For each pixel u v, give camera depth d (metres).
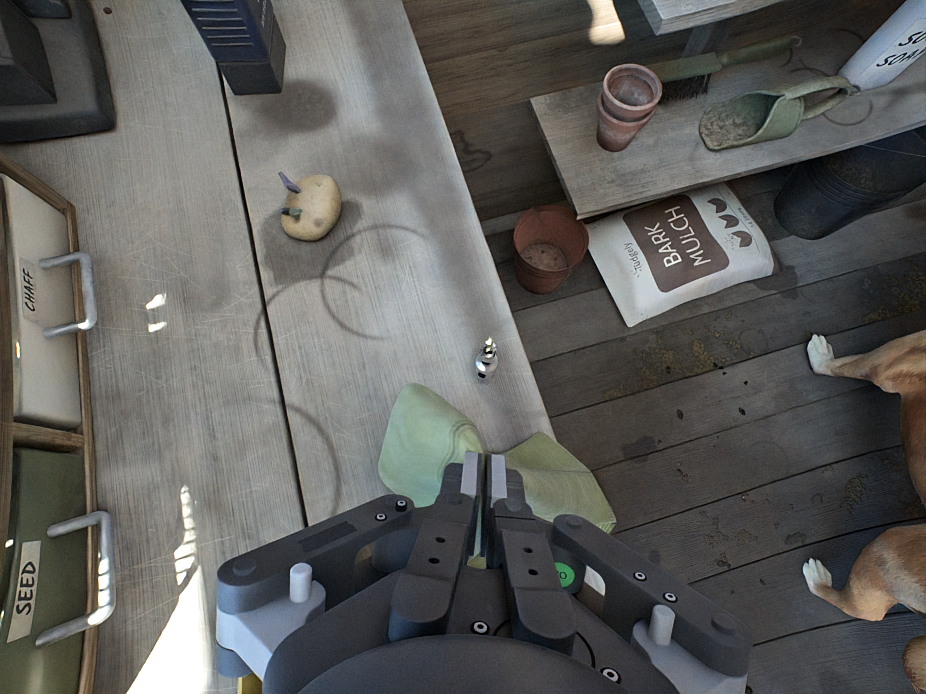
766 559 1.183
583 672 0.078
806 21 1.071
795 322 1.364
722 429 1.277
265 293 0.464
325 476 0.414
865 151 1.353
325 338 0.450
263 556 0.133
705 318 1.367
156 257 0.474
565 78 1.013
